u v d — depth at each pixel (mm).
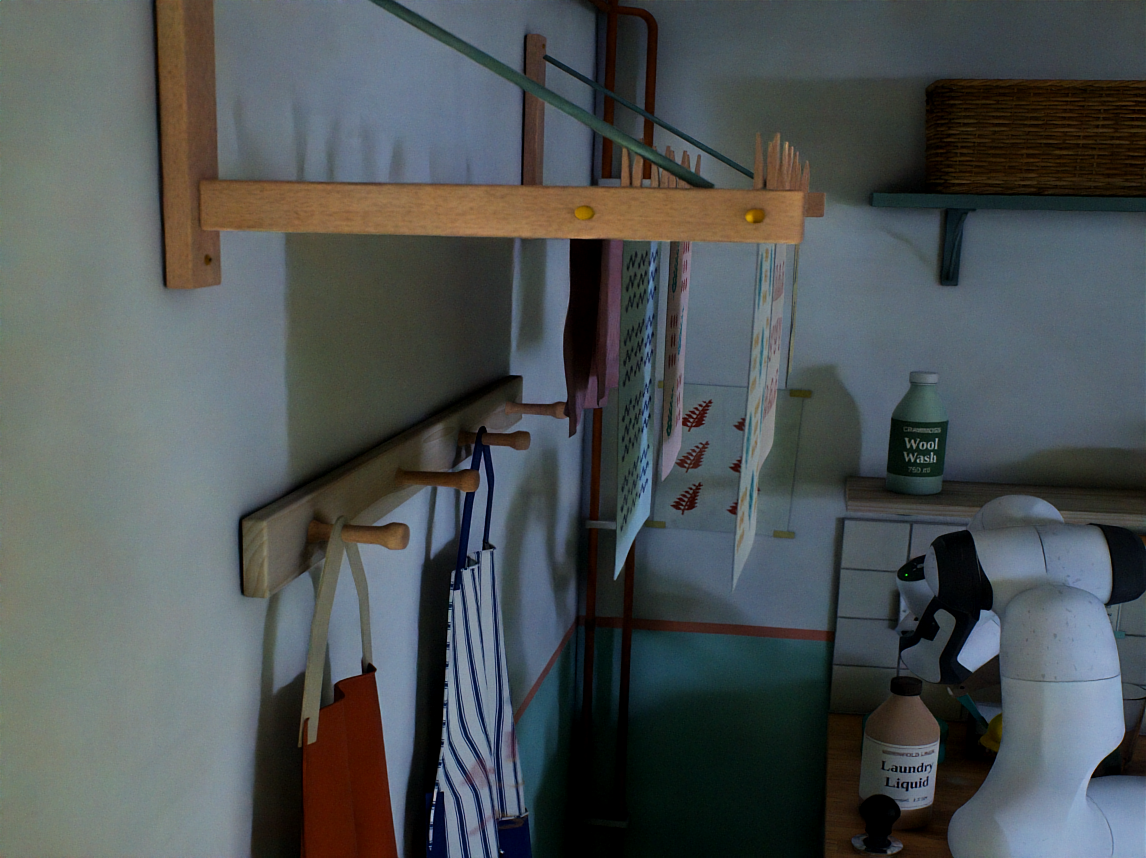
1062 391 2297
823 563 2426
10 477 722
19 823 755
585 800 2568
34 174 723
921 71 2218
